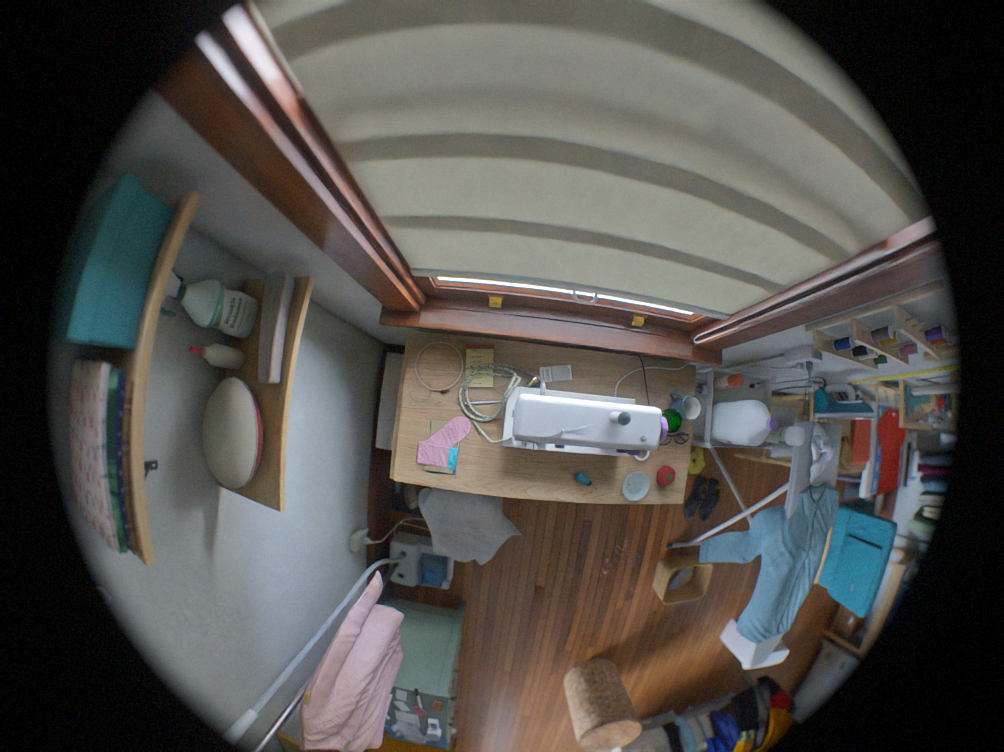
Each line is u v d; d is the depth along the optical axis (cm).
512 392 88.3
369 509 139.7
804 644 138.9
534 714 143.6
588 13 10.8
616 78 16.2
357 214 39.0
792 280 37.2
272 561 64.6
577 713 109.3
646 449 66.8
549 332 81.1
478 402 95.8
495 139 25.5
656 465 93.8
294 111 19.2
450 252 52.1
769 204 24.1
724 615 151.6
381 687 61.4
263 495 48.1
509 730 140.7
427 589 158.7
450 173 31.4
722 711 103.2
